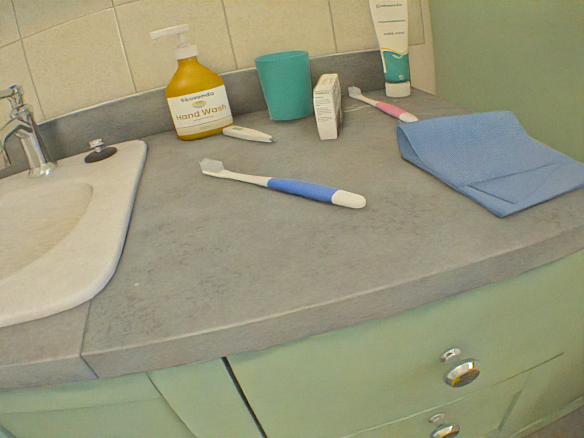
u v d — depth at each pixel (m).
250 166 0.428
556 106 0.399
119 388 0.272
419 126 0.376
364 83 0.630
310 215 0.323
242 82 0.590
